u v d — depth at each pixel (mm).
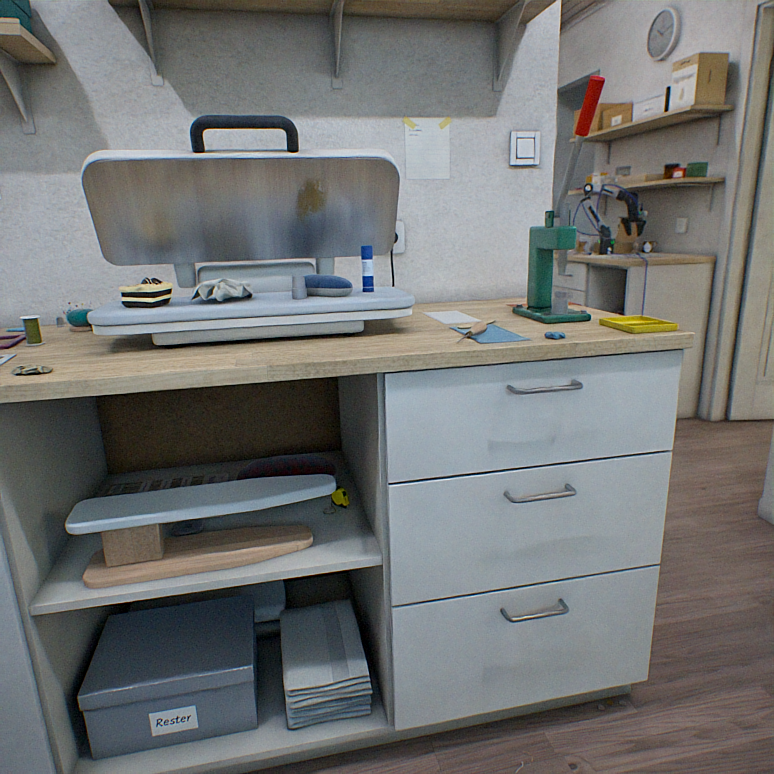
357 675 1212
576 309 1425
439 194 1558
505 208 1606
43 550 1085
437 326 1248
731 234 3009
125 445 1532
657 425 1151
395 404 1023
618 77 3808
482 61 1495
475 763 1244
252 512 1312
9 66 1240
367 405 1148
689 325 3183
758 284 3050
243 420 1581
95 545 1193
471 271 1631
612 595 1238
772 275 3038
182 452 1568
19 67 1289
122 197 1122
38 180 1356
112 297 1454
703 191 3171
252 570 1089
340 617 1382
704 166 2977
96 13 1297
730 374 3216
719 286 3098
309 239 1261
